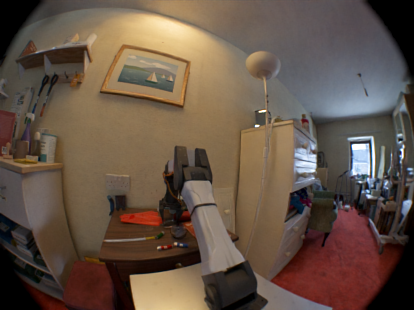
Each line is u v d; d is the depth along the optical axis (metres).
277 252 0.597
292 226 0.683
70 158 0.466
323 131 2.770
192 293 0.180
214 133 0.957
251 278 0.127
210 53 0.972
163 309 0.119
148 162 0.718
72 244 0.369
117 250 0.261
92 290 0.177
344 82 0.977
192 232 0.461
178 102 0.805
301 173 0.719
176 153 0.330
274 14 0.583
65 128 0.443
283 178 0.689
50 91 0.319
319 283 0.337
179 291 0.183
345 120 2.054
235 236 0.450
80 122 0.500
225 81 1.040
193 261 0.360
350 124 1.909
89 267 0.300
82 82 0.478
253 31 0.884
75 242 0.406
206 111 0.928
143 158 0.703
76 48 0.310
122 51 0.587
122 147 0.642
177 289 0.188
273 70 0.739
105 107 0.582
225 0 0.557
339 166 2.246
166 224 0.519
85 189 0.510
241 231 0.922
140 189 0.686
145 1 0.505
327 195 1.187
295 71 1.316
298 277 0.513
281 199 0.677
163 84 0.758
